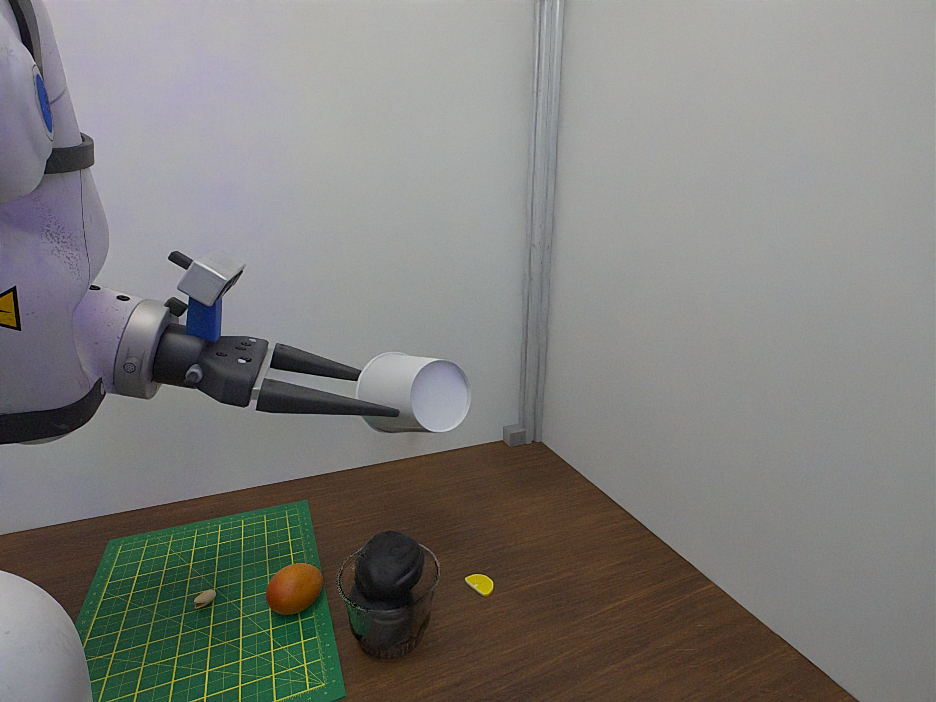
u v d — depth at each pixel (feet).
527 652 1.463
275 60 1.905
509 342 2.636
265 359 1.449
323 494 2.242
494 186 2.382
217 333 1.327
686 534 1.840
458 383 1.485
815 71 1.276
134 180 1.826
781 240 1.401
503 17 2.200
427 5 2.066
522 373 2.685
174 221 1.907
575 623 1.567
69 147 0.883
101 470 2.025
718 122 1.549
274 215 2.039
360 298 2.264
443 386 1.452
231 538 1.930
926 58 1.069
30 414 1.013
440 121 2.206
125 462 2.052
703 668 1.419
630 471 2.096
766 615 1.563
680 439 1.821
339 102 2.028
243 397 1.225
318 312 2.206
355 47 2.001
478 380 2.619
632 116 1.885
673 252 1.766
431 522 2.054
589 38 2.067
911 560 1.186
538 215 2.404
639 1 1.797
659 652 1.468
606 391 2.192
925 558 1.160
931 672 1.171
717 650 1.477
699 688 1.360
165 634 1.500
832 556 1.356
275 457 2.295
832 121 1.251
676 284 1.767
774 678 1.392
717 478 1.685
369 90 2.061
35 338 0.916
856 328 1.246
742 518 1.610
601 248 2.128
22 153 0.593
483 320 2.541
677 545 1.888
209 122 1.872
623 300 2.032
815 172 1.300
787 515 1.465
